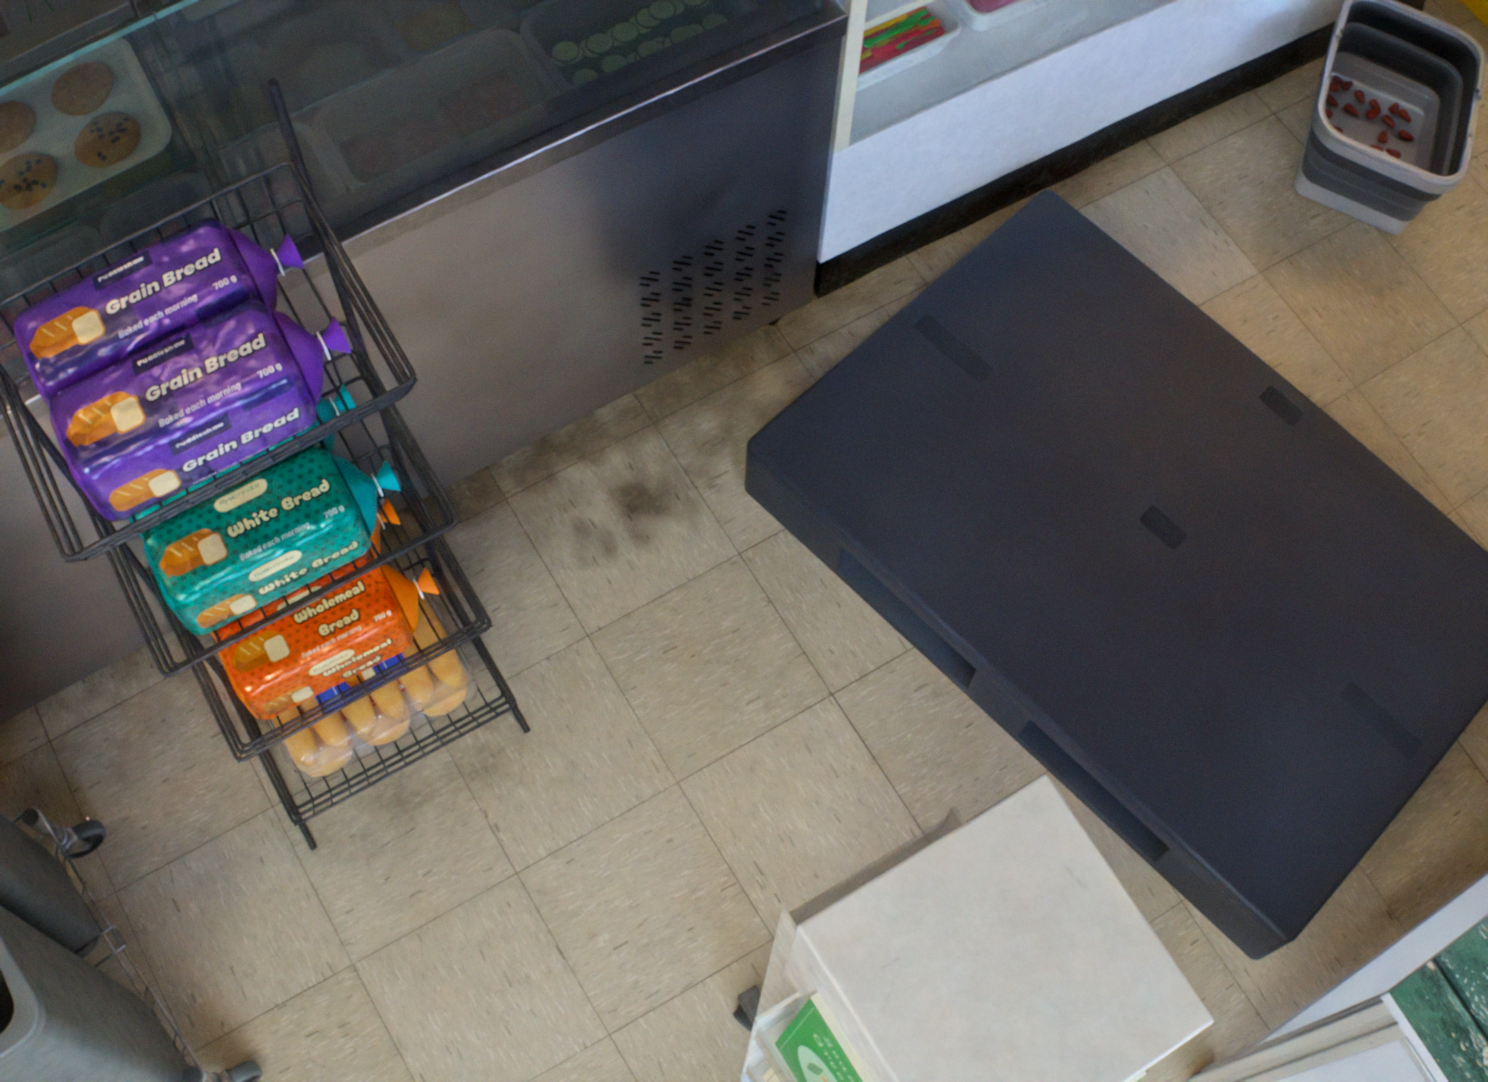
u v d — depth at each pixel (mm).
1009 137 2879
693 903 2529
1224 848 2418
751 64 2194
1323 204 3113
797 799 2603
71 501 2174
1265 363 2779
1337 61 3226
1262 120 3213
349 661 2156
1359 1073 2203
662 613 2730
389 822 2569
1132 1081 1059
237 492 1849
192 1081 2169
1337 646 2560
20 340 1566
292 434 1634
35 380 1552
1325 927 2528
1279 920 2372
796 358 2942
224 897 2509
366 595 2144
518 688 2669
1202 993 2483
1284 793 2456
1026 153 2966
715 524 2801
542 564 2762
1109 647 2551
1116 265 2855
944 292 2820
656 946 2499
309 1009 2441
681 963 2489
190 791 2580
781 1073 1225
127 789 2577
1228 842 2422
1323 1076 2201
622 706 2661
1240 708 2513
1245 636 2564
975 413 2720
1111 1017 1003
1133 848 2573
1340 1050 1842
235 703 2403
